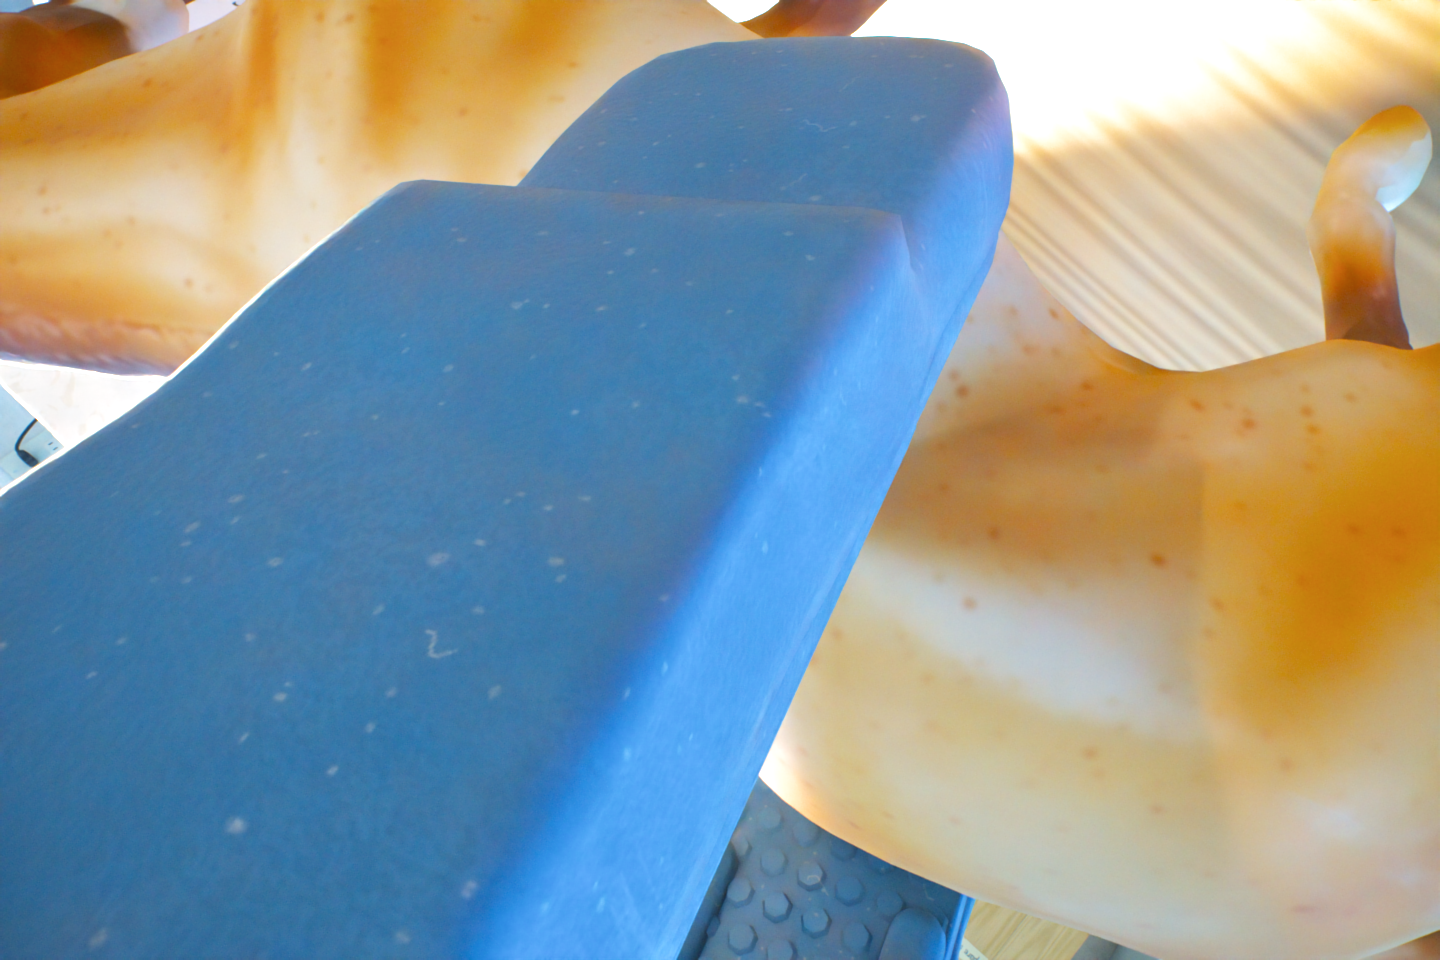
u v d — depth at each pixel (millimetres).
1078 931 1808
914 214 52
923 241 52
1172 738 66
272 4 98
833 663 72
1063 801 69
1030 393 78
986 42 178
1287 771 66
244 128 96
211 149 97
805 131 59
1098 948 1930
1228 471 74
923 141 56
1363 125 142
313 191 91
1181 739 66
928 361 52
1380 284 125
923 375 50
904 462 74
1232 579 69
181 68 105
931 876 85
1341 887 69
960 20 179
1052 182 188
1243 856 68
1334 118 149
